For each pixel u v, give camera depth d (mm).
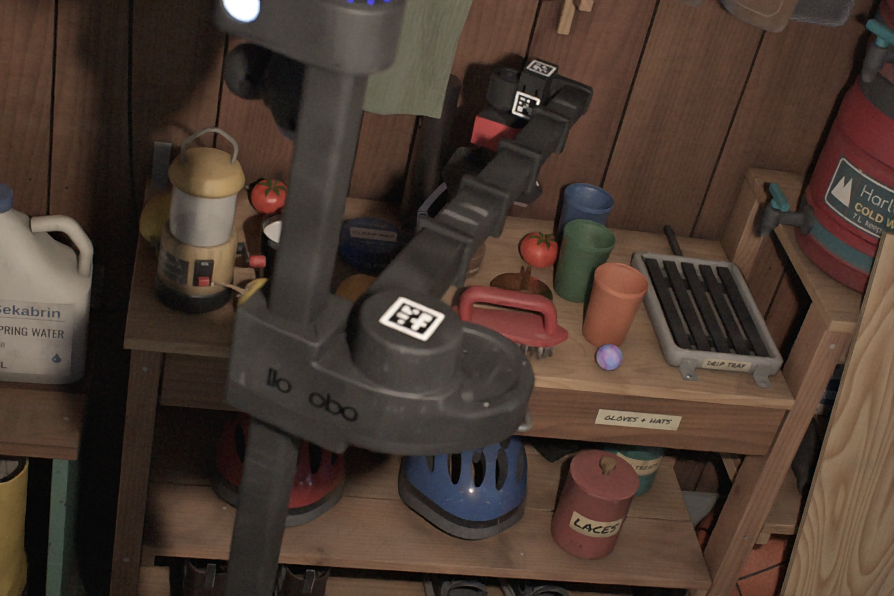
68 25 1886
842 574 1947
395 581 2344
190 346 1729
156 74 1942
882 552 1944
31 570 2228
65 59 1915
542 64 1664
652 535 2160
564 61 1997
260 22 951
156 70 1939
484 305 1928
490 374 1156
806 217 1912
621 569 2084
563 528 2077
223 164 1699
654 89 2040
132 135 1995
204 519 1994
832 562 1937
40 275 1849
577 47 1986
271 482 1184
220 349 1736
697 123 2082
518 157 1480
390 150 2055
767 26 1811
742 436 1929
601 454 2088
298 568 2300
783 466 1970
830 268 1893
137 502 1880
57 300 1862
